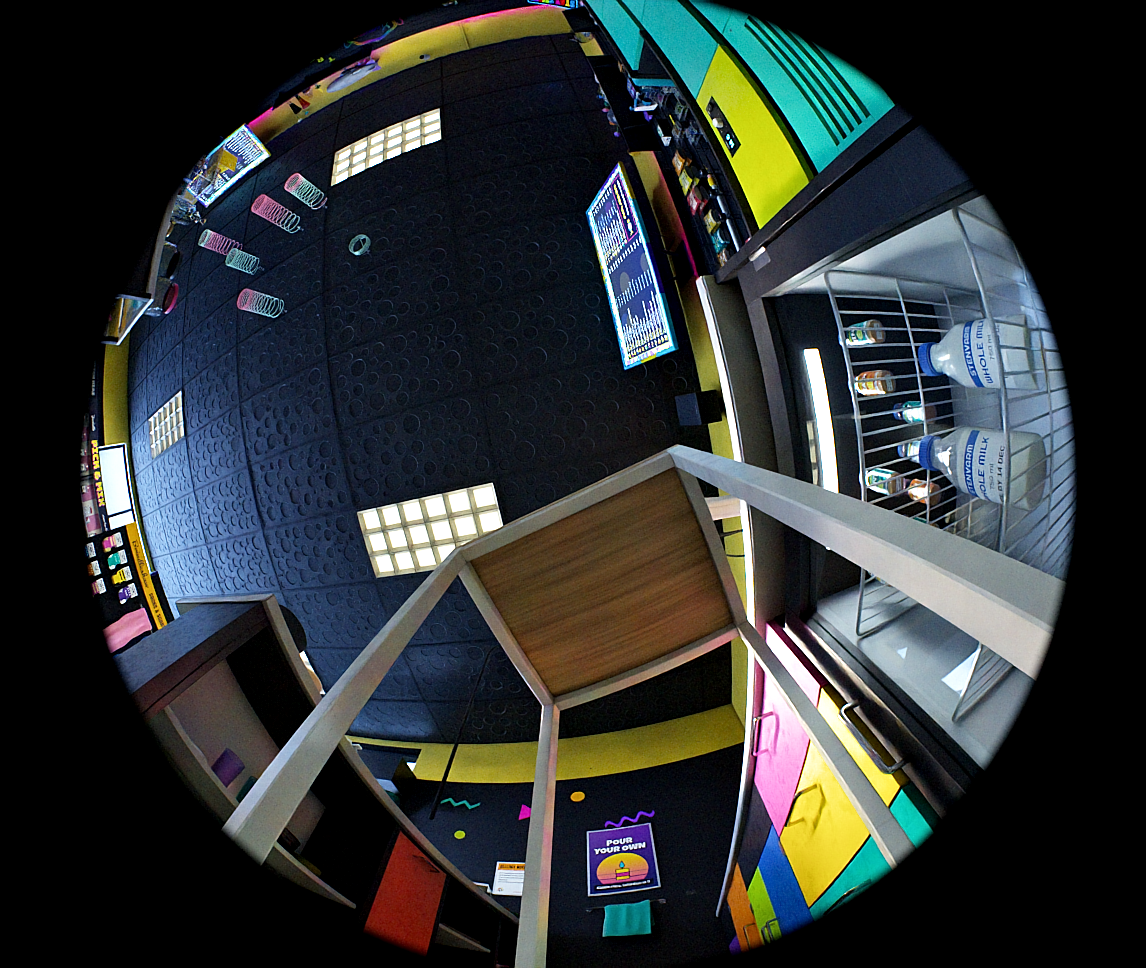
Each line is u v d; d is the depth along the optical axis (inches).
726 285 23.66
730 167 22.15
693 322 99.33
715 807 78.72
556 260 103.33
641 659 27.42
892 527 5.79
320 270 101.72
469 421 110.29
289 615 32.79
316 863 20.66
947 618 3.87
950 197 4.53
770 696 26.30
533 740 126.19
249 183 91.37
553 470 112.11
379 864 23.72
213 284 99.32
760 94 13.13
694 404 91.34
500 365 108.07
